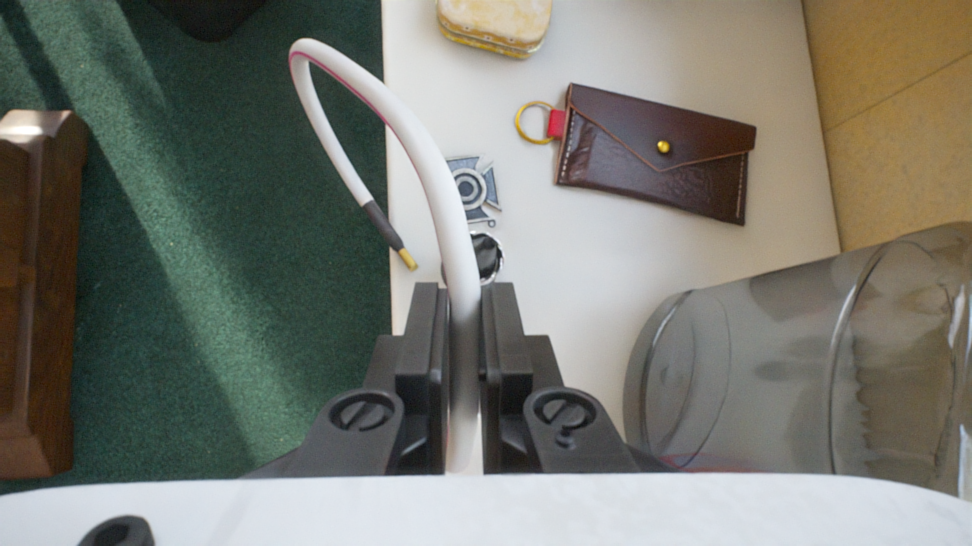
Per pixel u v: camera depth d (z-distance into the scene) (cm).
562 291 27.4
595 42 30.0
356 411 7.7
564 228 28.0
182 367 87.7
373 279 95.2
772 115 31.3
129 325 87.2
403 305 25.9
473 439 12.8
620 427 26.9
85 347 85.6
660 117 28.8
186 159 92.7
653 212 29.0
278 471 7.2
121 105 92.2
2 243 71.3
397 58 27.8
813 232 30.6
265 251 92.7
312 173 96.2
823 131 32.2
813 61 32.7
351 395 8.0
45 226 78.1
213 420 87.3
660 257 28.7
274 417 89.0
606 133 28.3
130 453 84.5
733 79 31.2
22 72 90.2
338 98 99.1
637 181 28.2
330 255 94.5
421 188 27.0
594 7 30.3
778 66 31.9
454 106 27.9
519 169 28.0
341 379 91.7
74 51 92.1
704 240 29.3
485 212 27.1
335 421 7.7
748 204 30.1
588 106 28.3
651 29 30.7
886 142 28.1
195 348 88.5
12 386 72.2
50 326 78.5
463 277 11.0
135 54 93.9
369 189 97.5
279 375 90.1
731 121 29.6
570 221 28.1
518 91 28.7
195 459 86.0
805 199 30.8
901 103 27.2
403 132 12.4
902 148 27.2
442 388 8.9
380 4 103.3
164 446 85.5
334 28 101.0
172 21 92.9
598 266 28.0
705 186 28.9
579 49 29.7
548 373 9.6
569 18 29.9
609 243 28.3
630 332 27.7
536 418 7.5
